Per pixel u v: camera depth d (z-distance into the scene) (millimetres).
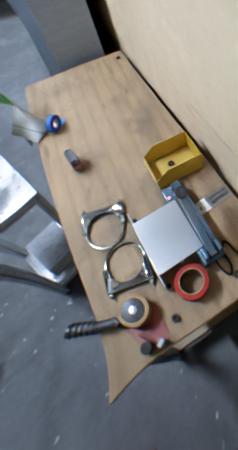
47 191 2094
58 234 1626
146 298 866
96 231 1009
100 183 1144
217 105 912
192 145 1192
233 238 1002
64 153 1144
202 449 1274
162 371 1392
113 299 857
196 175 1175
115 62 1706
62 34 1577
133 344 776
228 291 888
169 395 1343
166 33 1005
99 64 1692
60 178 1155
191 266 891
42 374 1425
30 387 1411
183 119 1369
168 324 817
